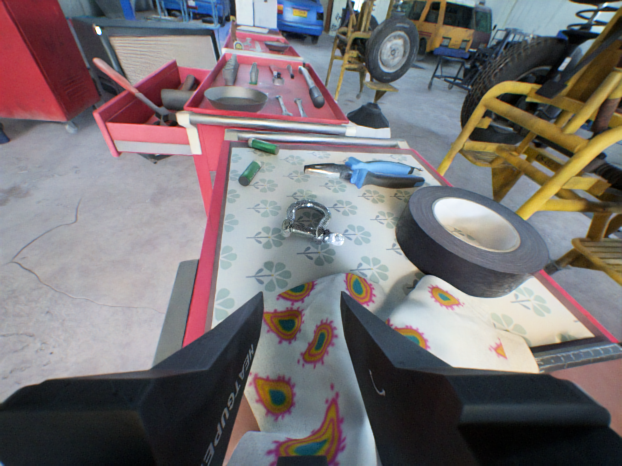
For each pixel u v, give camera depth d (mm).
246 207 271
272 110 619
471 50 9440
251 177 299
